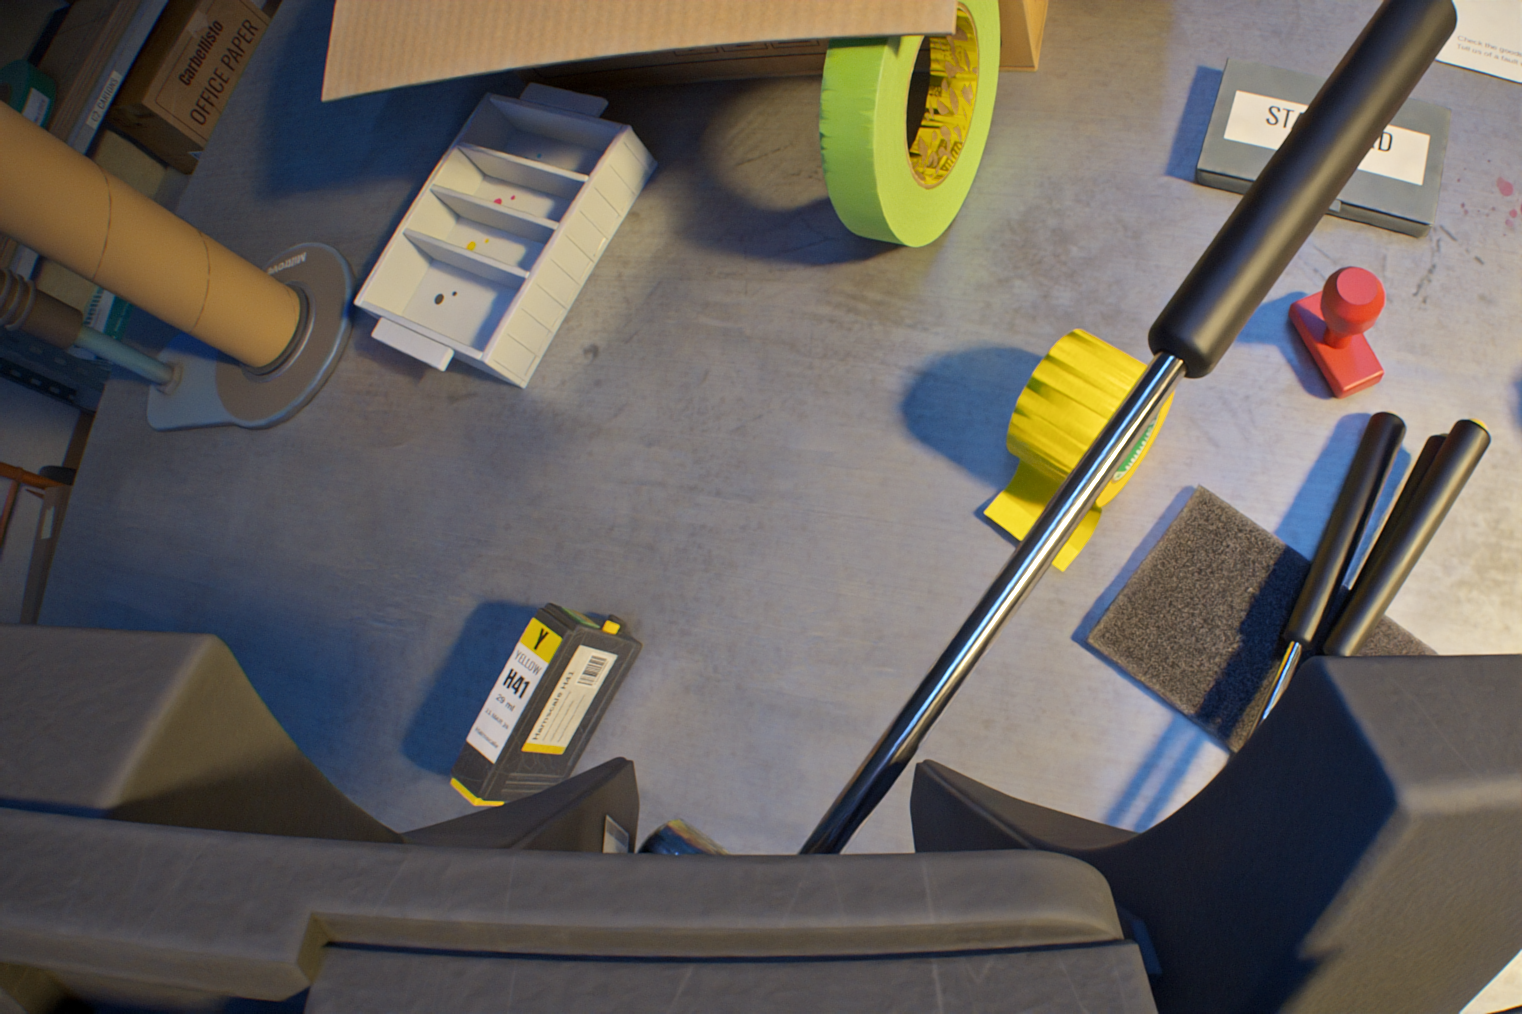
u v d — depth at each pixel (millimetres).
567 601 426
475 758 353
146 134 1405
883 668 399
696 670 410
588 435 443
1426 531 344
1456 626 372
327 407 475
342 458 465
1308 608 356
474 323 464
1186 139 436
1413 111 409
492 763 352
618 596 423
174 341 502
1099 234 430
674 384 443
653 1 319
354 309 485
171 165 1598
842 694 399
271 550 460
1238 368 408
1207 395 407
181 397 489
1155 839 67
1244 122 418
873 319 436
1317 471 394
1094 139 443
